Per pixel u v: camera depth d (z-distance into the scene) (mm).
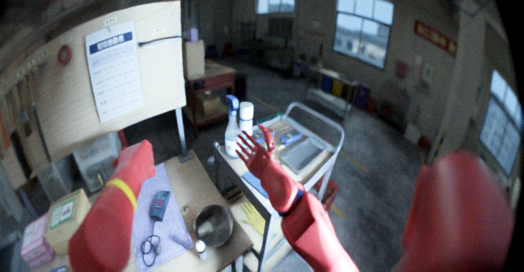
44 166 298
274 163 440
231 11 8401
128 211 228
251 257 1041
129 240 190
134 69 499
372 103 3834
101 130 500
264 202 617
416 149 2675
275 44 6674
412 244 56
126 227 201
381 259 1075
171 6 516
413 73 2733
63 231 291
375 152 2443
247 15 7491
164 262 444
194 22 7222
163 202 597
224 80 2426
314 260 287
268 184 404
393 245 1149
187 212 612
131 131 2509
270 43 6536
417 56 2482
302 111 3457
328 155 866
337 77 3117
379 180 1900
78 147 432
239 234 564
